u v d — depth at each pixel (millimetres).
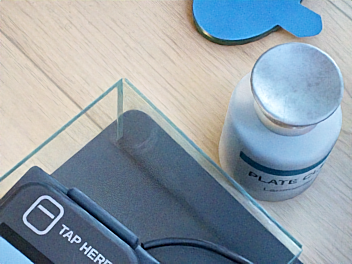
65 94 585
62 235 415
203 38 609
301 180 533
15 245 411
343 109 593
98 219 439
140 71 596
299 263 545
